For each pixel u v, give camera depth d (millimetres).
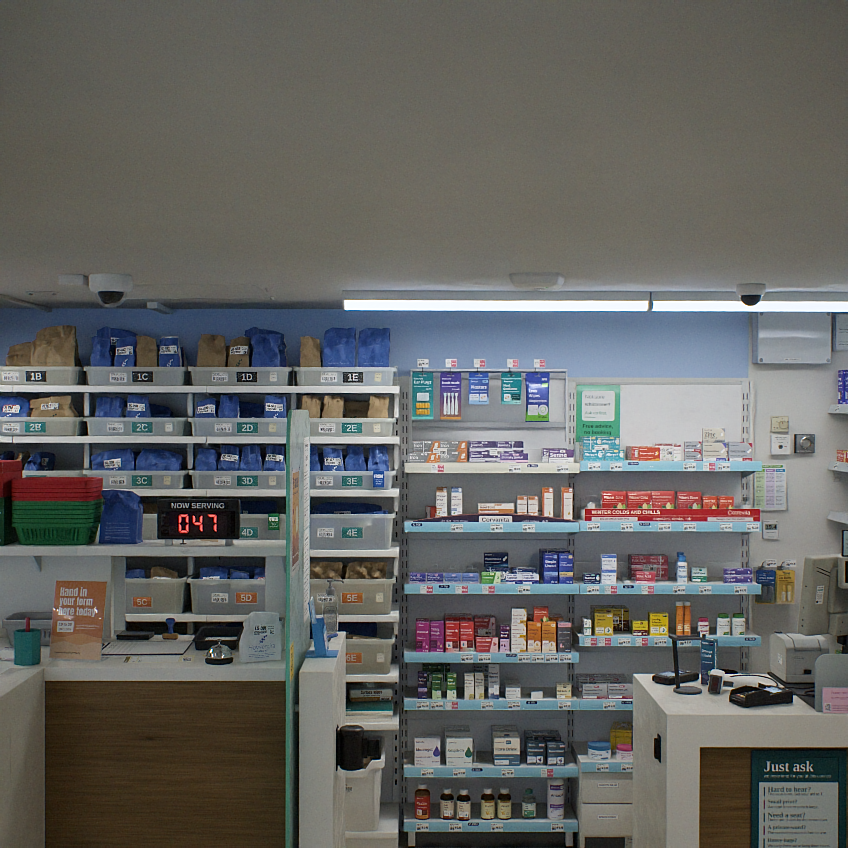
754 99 1891
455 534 5745
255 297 5178
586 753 5558
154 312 5755
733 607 5755
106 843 3873
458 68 1725
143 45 1620
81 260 3926
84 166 2421
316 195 2738
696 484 5748
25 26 1542
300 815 3809
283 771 3874
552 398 5741
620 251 3674
